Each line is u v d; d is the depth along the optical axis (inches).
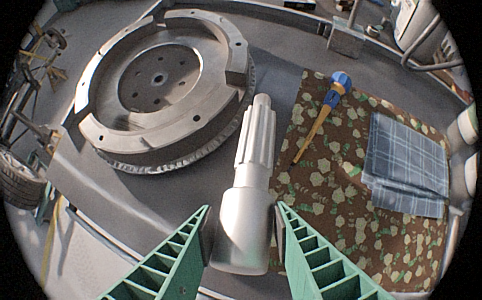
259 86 13.11
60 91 61.93
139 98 11.94
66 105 58.64
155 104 11.69
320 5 19.55
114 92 11.69
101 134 9.34
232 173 11.10
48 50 77.76
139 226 10.11
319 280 2.17
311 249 3.01
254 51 14.35
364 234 9.43
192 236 3.33
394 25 17.50
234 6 16.63
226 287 8.90
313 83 13.10
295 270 2.72
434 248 8.33
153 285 2.33
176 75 12.44
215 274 9.17
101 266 39.31
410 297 7.35
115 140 9.17
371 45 14.34
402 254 8.65
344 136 11.59
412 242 8.83
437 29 11.47
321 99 12.61
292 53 14.23
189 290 2.69
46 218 43.28
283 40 14.80
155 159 9.76
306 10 18.96
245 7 16.38
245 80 10.75
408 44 15.65
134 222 10.19
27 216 42.94
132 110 11.63
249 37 14.99
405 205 9.65
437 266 7.73
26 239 39.65
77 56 69.30
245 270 3.84
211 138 10.61
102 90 11.86
